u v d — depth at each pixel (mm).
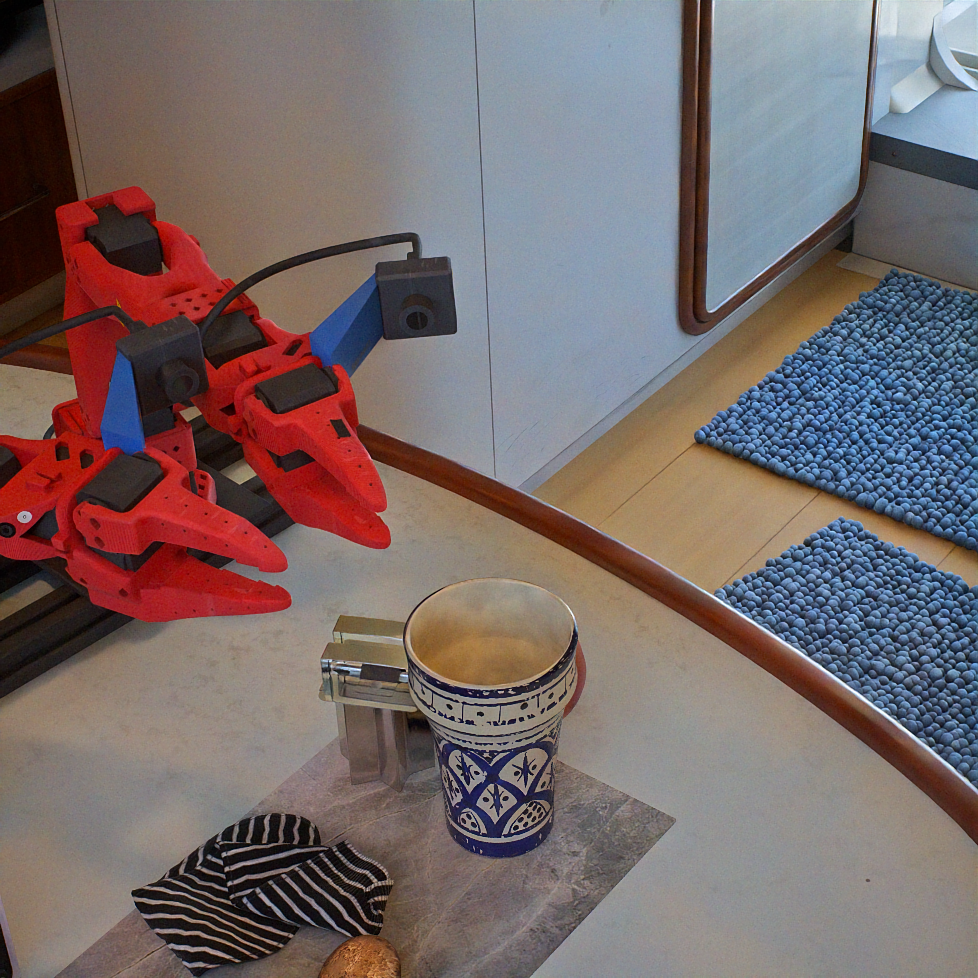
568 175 2292
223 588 852
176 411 1173
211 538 828
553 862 1069
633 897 1050
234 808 1115
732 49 2463
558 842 1080
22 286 2844
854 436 2602
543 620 1049
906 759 1111
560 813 1098
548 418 2439
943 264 2928
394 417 2205
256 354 953
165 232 1075
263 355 952
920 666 2242
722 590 2352
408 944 1026
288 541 1313
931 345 2783
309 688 1194
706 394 2726
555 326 2380
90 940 1041
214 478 1310
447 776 1051
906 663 2239
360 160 2016
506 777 1031
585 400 2497
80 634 1223
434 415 2240
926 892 1045
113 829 1105
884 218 2953
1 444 908
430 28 1997
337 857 1064
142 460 857
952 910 1034
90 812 1117
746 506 2516
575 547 1288
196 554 1252
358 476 860
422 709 1014
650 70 2358
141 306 1011
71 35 2046
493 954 1019
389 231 2077
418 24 1981
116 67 2026
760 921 1033
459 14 2027
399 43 1974
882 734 1126
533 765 1033
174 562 873
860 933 1024
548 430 2449
